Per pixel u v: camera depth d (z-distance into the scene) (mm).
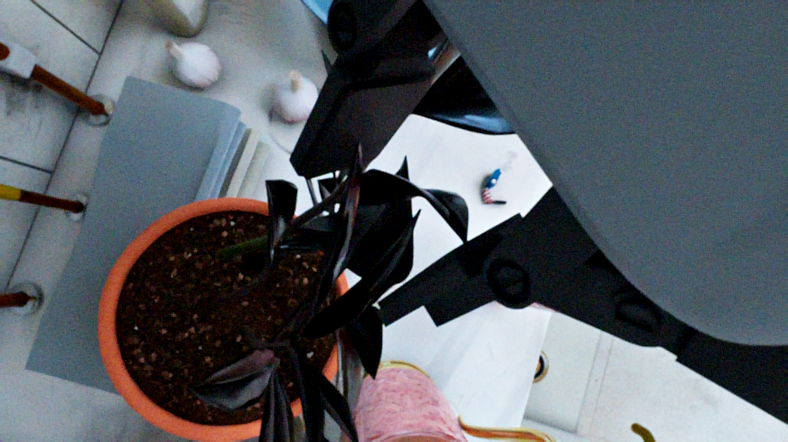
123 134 375
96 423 455
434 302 104
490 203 498
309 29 504
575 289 74
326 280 139
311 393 127
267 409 165
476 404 480
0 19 364
